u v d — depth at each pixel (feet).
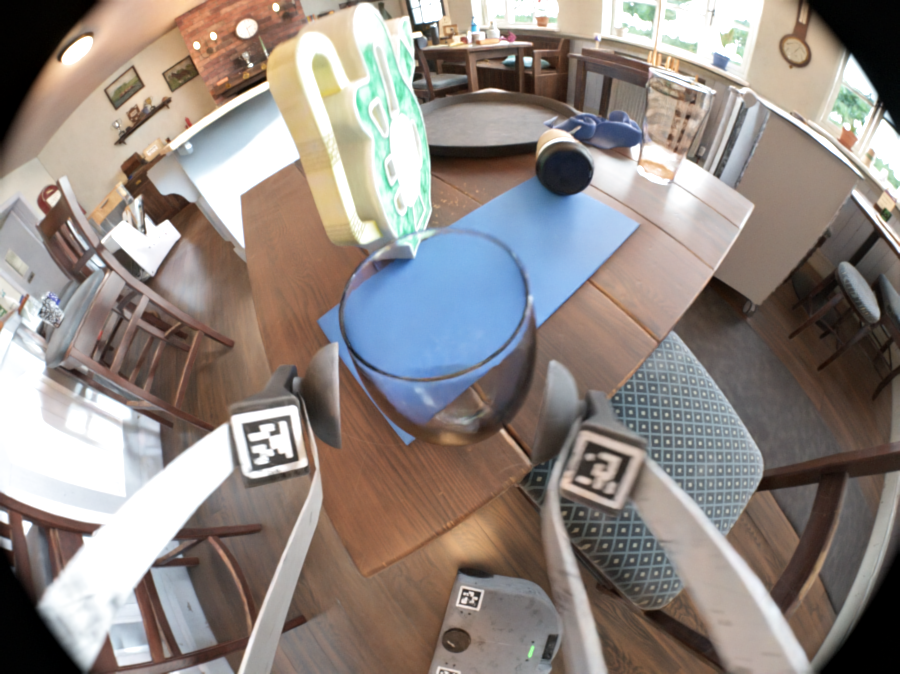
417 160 0.785
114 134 4.730
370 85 0.443
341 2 6.736
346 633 1.987
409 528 0.518
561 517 1.182
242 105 2.617
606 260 0.790
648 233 0.833
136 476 2.466
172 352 4.317
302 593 2.228
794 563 0.443
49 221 1.079
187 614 1.707
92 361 1.574
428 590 2.221
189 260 6.028
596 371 0.630
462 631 1.607
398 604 2.159
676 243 0.799
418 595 2.200
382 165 0.570
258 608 2.092
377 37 0.409
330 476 0.587
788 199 1.628
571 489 0.232
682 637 0.586
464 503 0.532
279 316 0.851
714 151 2.261
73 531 0.595
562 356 0.661
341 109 0.408
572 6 4.129
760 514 1.833
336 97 0.397
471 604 1.746
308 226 1.089
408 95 0.644
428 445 0.601
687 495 1.062
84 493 1.398
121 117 4.503
